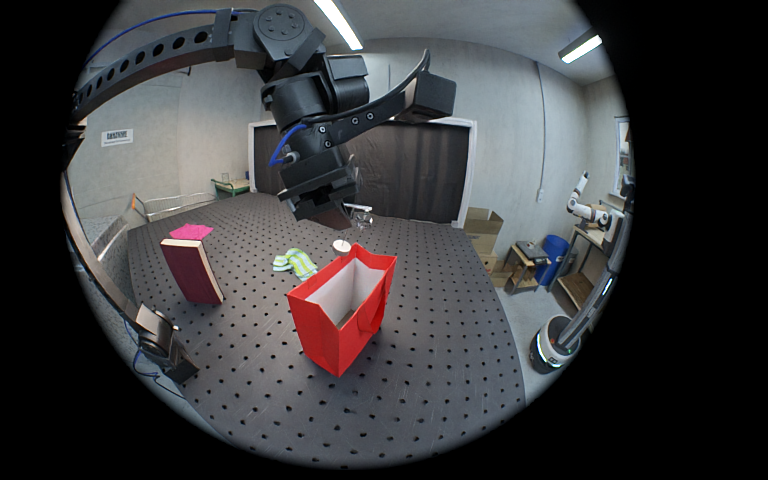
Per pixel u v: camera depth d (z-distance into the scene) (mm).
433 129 953
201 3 526
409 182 1056
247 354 210
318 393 152
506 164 1273
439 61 1364
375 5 986
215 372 120
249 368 173
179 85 1021
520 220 1249
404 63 1511
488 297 365
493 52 1071
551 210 1023
